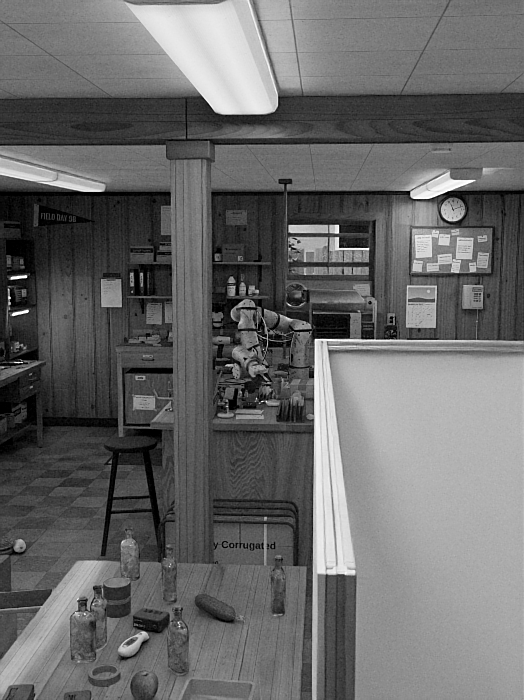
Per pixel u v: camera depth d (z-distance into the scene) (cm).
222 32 155.6
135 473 668.4
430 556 188.2
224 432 442.4
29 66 222.8
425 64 219.1
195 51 171.3
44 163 505.4
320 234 803.3
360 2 162.2
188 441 287.0
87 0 161.3
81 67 223.6
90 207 809.0
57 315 824.6
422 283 795.4
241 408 475.1
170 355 749.7
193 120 270.2
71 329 825.4
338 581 55.3
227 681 204.2
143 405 762.3
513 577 187.6
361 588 190.1
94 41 194.3
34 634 238.2
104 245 812.5
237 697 203.9
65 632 239.3
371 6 164.9
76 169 547.3
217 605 245.8
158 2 136.3
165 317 817.0
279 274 802.3
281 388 539.2
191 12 142.1
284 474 442.9
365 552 189.0
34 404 832.1
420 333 801.6
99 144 289.2
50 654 226.8
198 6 138.5
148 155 454.6
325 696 56.0
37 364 724.1
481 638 189.9
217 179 633.2
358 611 190.8
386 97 265.0
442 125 264.9
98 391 831.6
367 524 188.1
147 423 764.2
